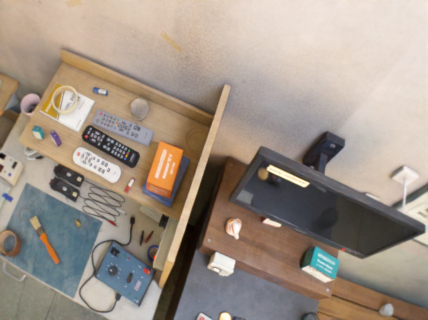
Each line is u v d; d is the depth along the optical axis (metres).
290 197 0.801
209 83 0.936
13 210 1.225
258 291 1.144
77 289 1.164
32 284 1.847
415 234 0.712
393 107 0.738
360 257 0.934
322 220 0.836
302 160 1.046
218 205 1.132
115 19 0.862
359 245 0.876
